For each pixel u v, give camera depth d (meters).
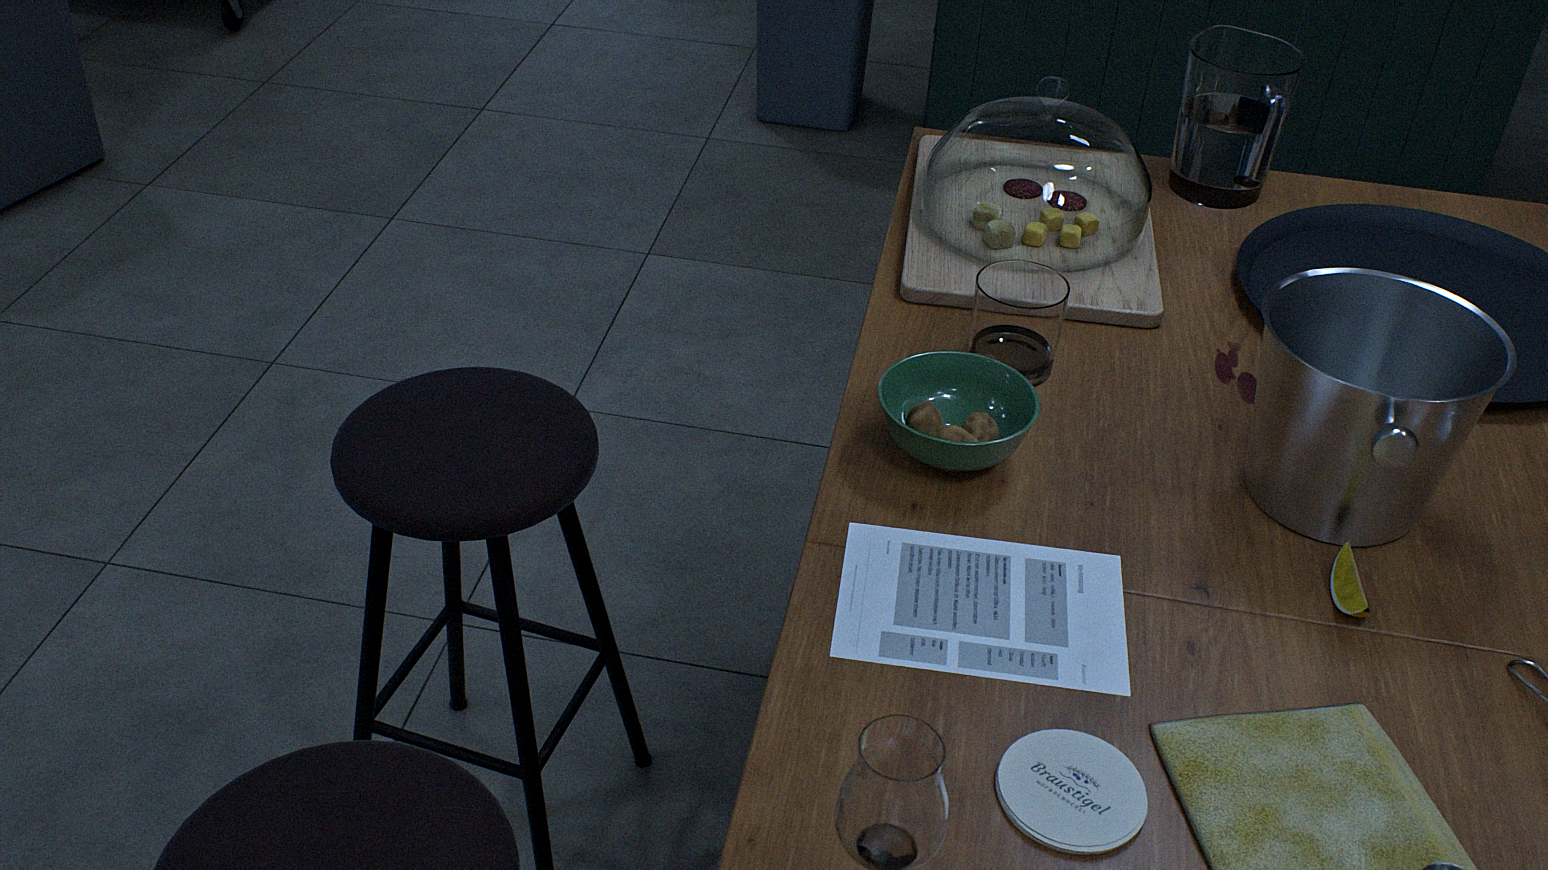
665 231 3.374
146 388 2.816
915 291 1.417
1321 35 3.210
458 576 1.976
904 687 1.026
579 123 3.799
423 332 3.006
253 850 1.220
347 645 2.303
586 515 2.573
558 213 3.420
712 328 3.060
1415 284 1.179
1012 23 3.327
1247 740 0.985
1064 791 0.949
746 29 4.339
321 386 2.844
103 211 3.342
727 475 2.677
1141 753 0.987
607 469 2.677
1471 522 1.195
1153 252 1.487
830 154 3.716
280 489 2.595
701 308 3.120
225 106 3.794
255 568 2.433
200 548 2.466
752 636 2.354
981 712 1.010
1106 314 1.402
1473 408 1.073
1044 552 1.144
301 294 3.101
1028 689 1.029
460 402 1.725
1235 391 1.329
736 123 3.836
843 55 3.687
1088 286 1.429
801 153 3.714
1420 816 0.947
